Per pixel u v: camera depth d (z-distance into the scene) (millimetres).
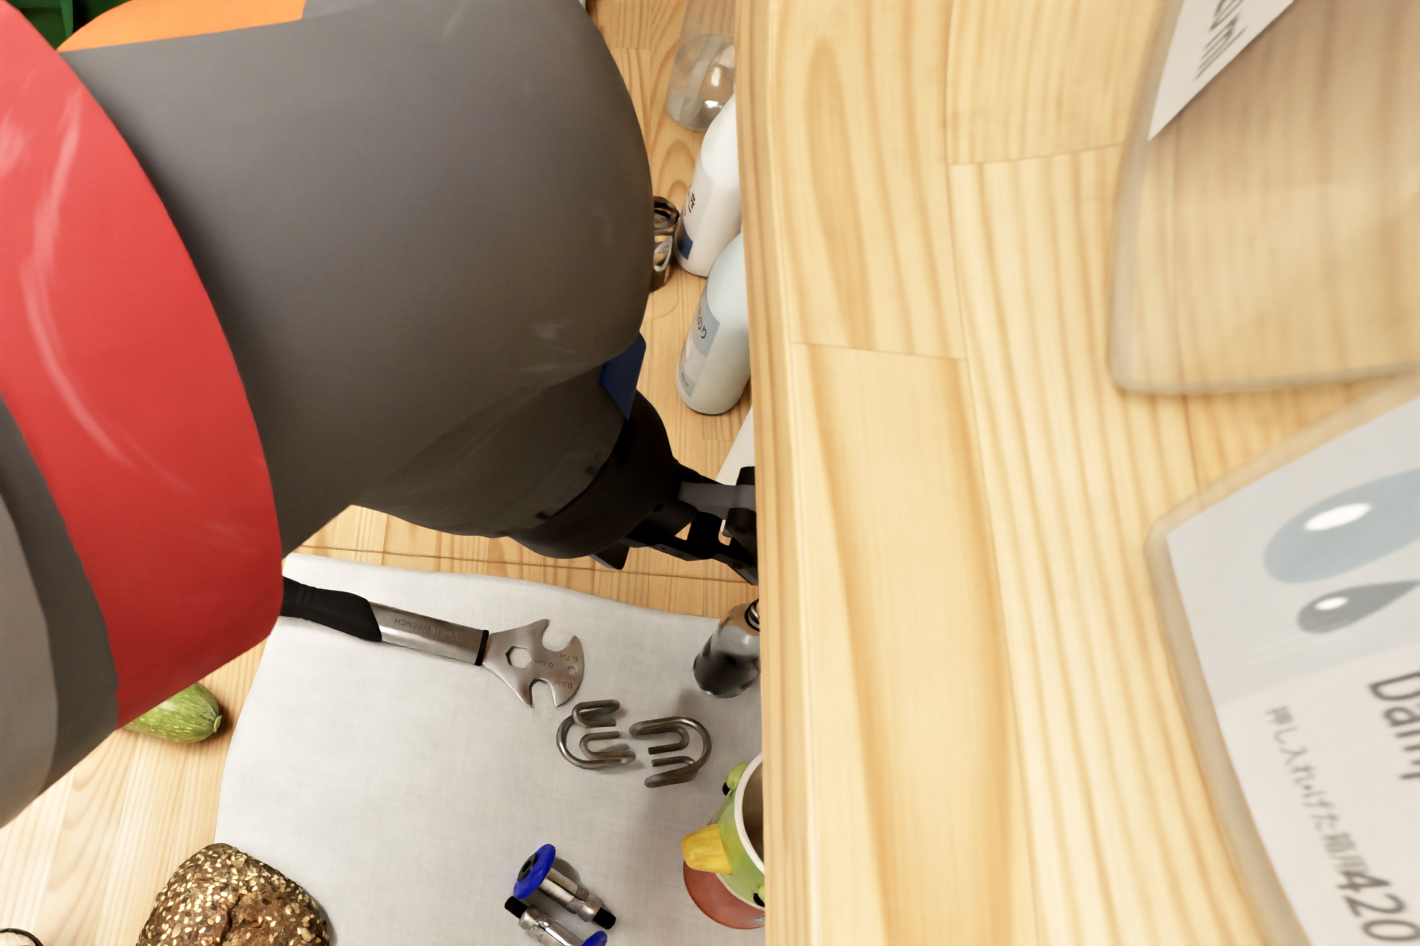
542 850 614
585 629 693
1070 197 219
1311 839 152
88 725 169
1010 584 187
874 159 227
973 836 171
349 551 727
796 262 217
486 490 320
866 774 176
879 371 206
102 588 152
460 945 622
